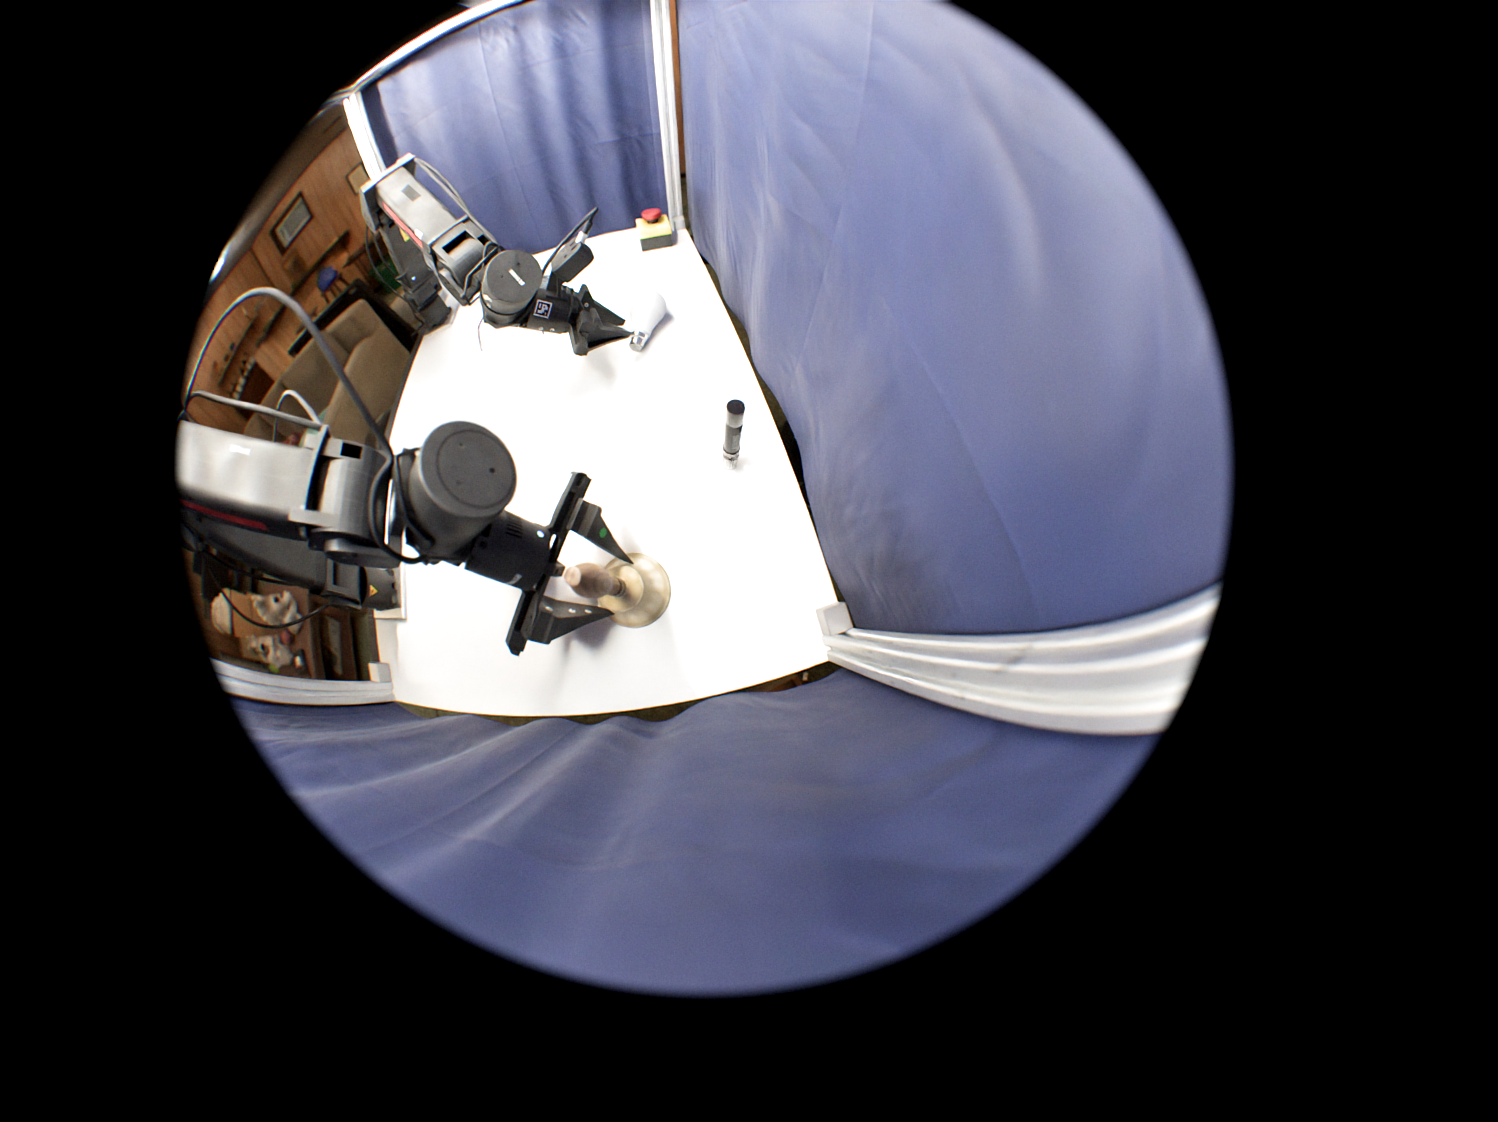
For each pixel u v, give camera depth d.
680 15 0.138
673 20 0.781
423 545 0.157
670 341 0.473
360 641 0.872
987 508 0.118
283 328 0.913
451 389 0.457
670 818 0.091
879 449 0.207
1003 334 0.089
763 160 0.227
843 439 0.259
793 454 0.786
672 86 0.319
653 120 0.410
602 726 0.246
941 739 0.099
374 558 0.127
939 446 0.146
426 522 0.138
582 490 0.273
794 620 0.314
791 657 0.299
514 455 0.399
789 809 0.086
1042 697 0.055
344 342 0.808
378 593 0.270
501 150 0.361
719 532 0.355
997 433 0.105
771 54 0.108
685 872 0.051
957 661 0.107
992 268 0.081
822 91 0.106
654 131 0.436
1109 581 0.050
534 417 0.423
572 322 0.368
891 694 0.180
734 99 0.200
